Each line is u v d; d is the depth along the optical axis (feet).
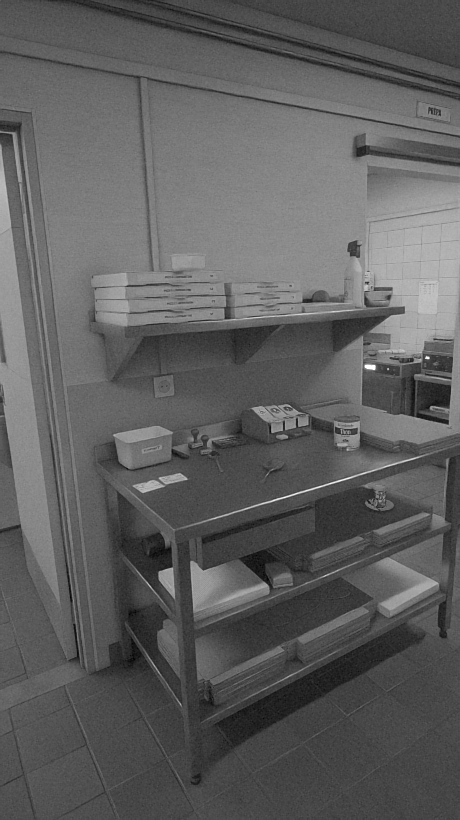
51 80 5.375
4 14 5.055
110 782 5.382
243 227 6.893
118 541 6.556
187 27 5.923
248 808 5.063
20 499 8.845
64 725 6.108
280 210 7.151
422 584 7.206
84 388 6.155
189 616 4.860
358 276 6.815
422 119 8.249
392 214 16.041
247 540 5.052
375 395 14.697
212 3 6.119
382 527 6.460
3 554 10.163
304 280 7.593
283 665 5.841
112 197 5.920
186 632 4.876
